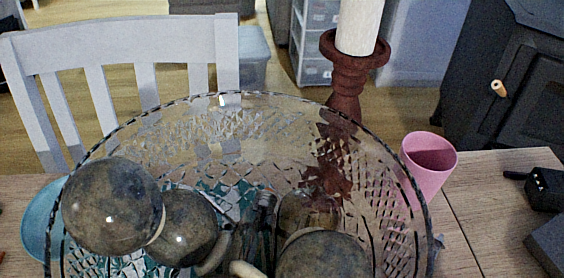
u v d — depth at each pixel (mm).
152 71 554
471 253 425
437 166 455
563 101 938
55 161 615
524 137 1071
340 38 318
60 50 497
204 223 312
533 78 925
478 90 1127
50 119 1689
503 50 950
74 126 602
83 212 217
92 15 2669
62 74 2003
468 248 431
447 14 1705
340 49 324
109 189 224
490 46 1070
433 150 452
